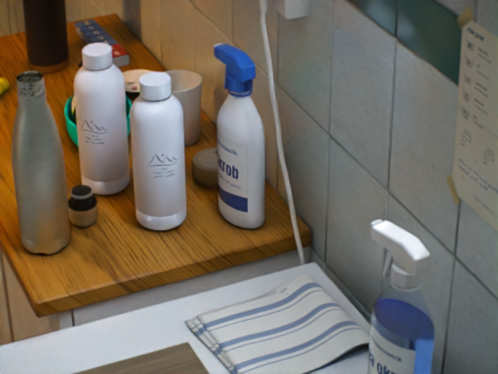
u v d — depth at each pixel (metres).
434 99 1.421
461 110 1.371
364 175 1.627
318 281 1.705
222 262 1.771
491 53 1.290
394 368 1.393
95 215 1.815
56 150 1.689
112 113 1.816
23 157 1.677
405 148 1.510
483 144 1.345
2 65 2.252
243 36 1.887
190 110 1.972
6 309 2.090
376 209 1.617
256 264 1.805
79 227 1.819
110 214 1.847
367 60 1.547
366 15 1.526
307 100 1.733
